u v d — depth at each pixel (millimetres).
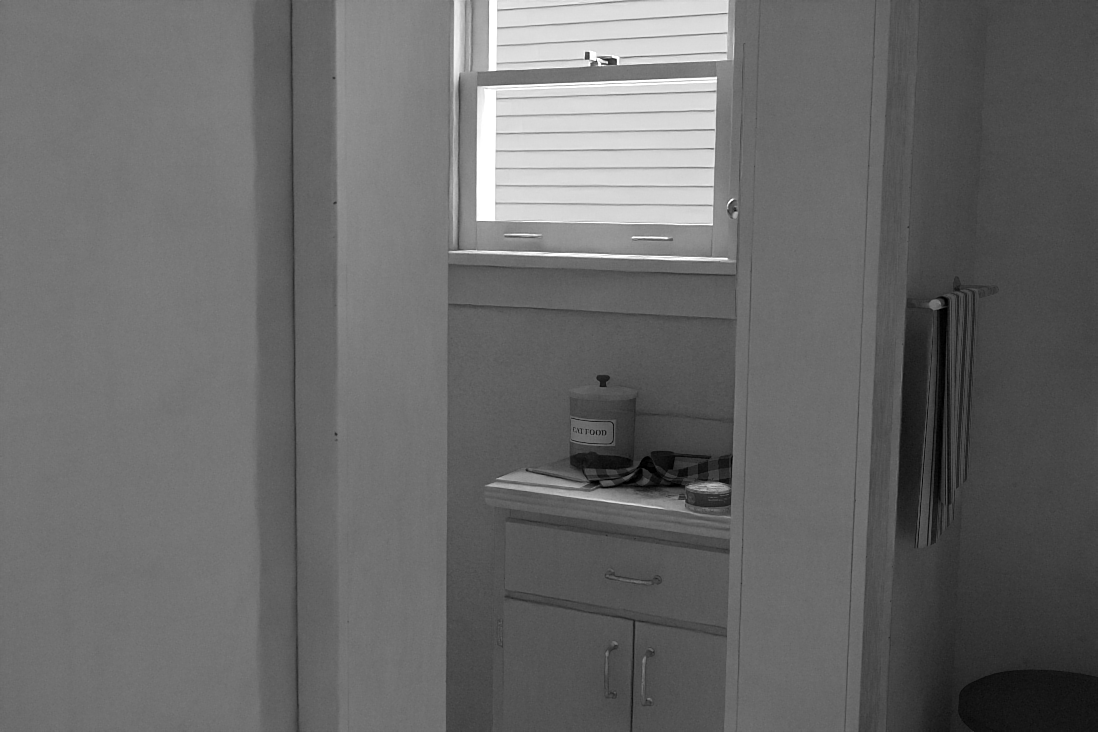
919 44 1935
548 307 2863
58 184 563
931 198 2078
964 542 2497
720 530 2284
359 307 727
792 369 1807
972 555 2492
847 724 1819
